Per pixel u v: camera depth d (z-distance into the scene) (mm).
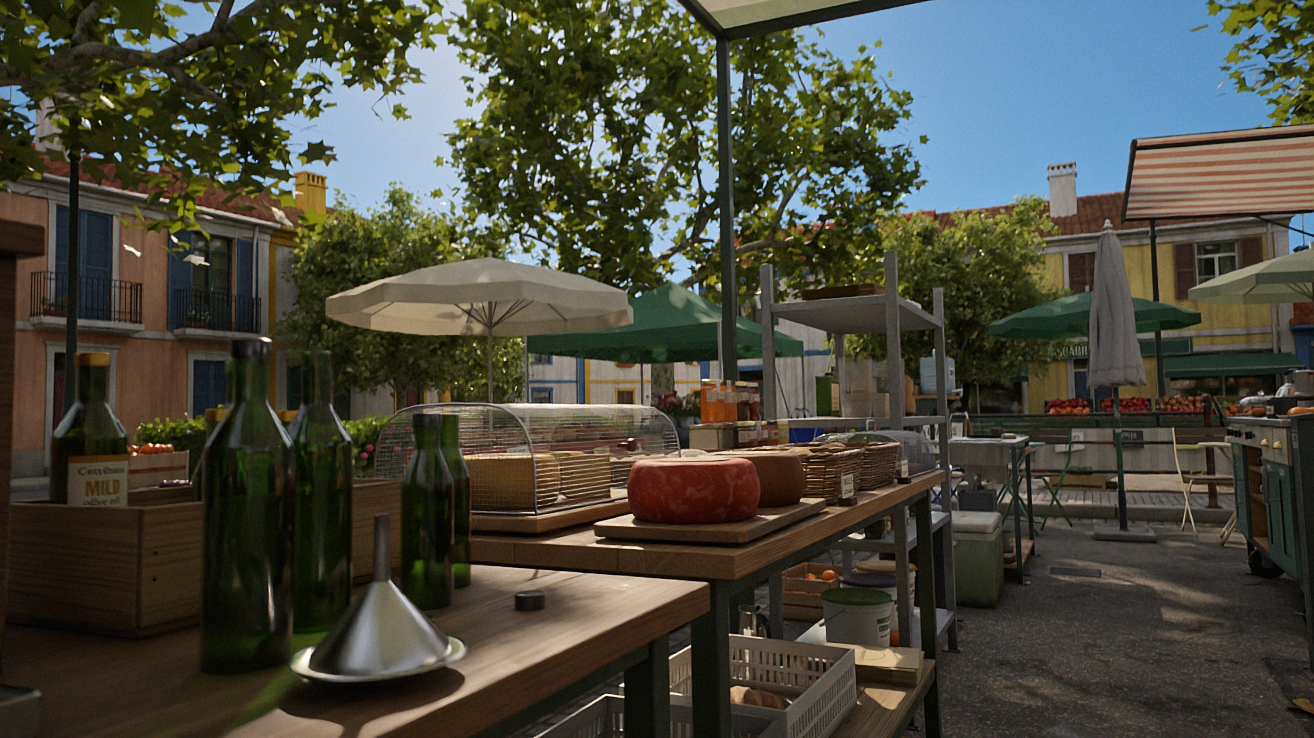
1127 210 5290
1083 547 6128
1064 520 7689
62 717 583
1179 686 3048
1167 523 7396
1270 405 4140
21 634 825
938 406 3573
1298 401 4665
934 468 2546
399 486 1080
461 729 598
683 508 1172
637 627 830
